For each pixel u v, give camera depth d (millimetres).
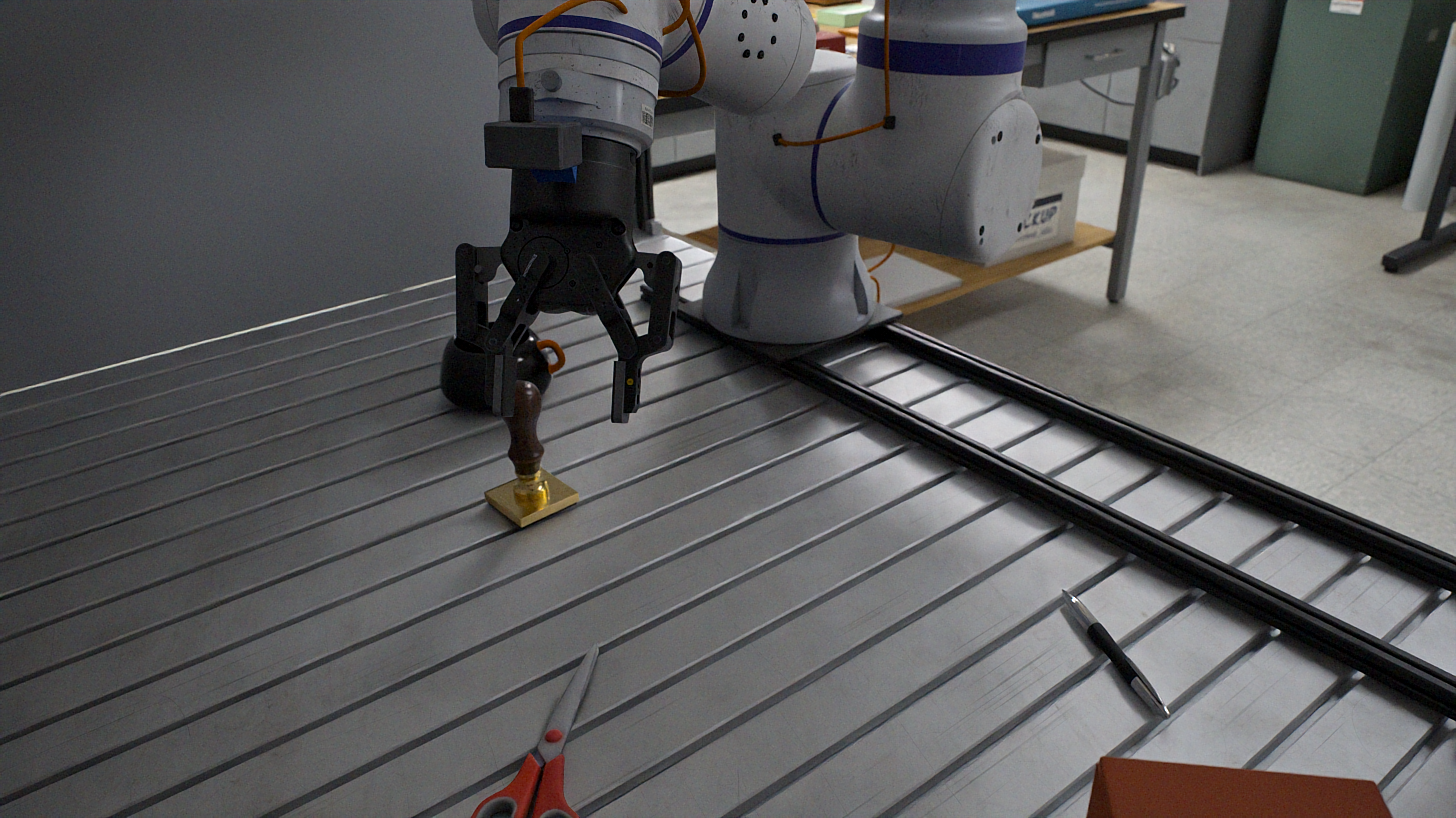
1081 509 895
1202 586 823
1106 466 988
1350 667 748
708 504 946
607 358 1221
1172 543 848
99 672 769
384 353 1242
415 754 694
